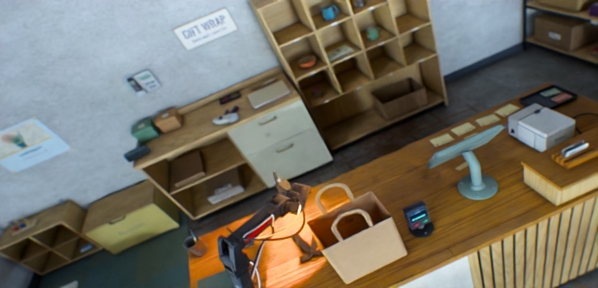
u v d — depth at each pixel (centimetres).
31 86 255.5
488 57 361.7
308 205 170.6
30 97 259.6
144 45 261.6
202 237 176.1
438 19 320.0
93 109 277.8
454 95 344.7
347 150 330.9
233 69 292.1
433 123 322.5
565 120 145.2
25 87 254.8
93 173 309.8
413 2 286.9
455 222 138.8
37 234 301.2
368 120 341.4
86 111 277.2
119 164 312.1
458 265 137.0
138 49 262.0
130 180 324.7
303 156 299.7
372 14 298.1
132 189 319.0
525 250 147.9
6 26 230.7
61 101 267.5
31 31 236.2
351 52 279.5
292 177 310.0
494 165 154.4
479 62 362.1
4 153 277.5
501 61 364.0
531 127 148.3
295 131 282.4
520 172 147.3
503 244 138.1
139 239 313.5
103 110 280.6
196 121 281.7
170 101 292.3
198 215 307.8
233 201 309.0
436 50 295.4
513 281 161.6
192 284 155.3
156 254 302.1
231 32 273.7
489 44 352.9
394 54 303.0
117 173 316.7
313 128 285.8
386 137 327.9
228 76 294.3
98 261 318.1
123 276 294.0
